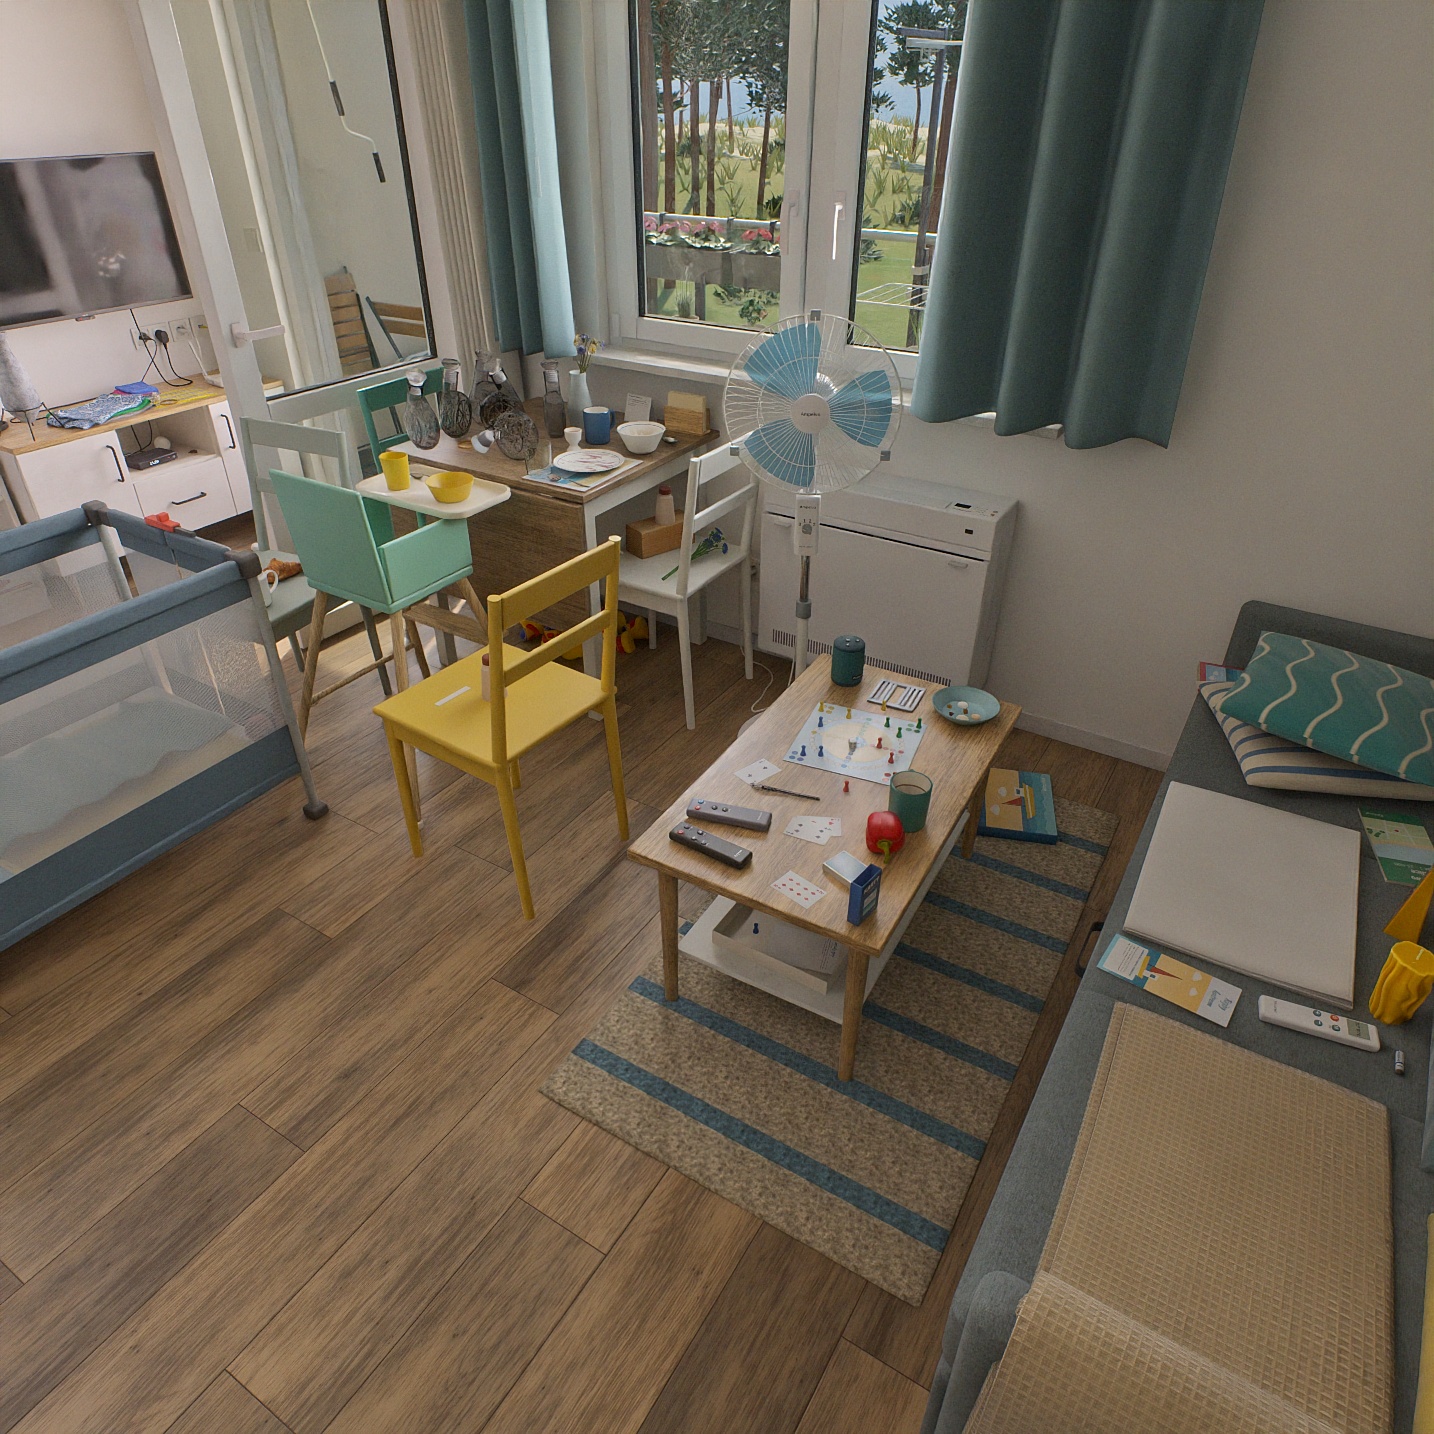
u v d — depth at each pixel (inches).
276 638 106.90
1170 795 81.34
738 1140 73.29
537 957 88.69
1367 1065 59.76
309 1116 75.05
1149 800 108.29
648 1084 77.35
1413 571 90.90
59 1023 82.36
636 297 122.95
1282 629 95.55
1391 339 83.88
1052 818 103.28
